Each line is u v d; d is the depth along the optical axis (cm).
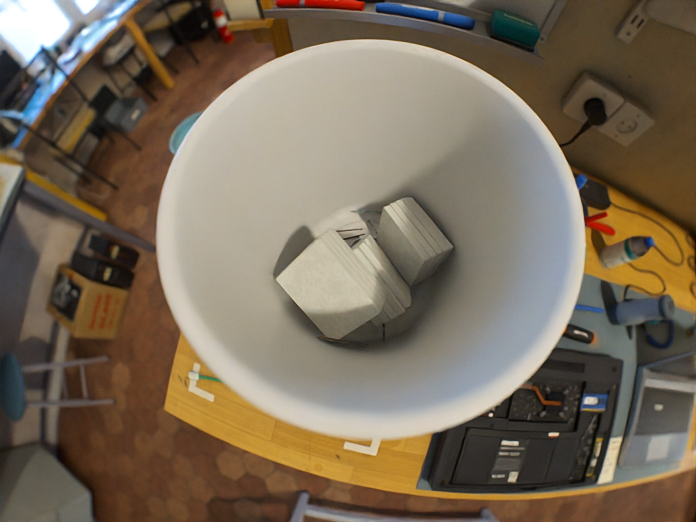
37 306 88.9
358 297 25.8
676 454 26.9
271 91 19.2
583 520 82.1
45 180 82.6
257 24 35.8
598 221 44.0
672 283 40.0
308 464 33.7
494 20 23.7
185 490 92.9
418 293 40.4
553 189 15.8
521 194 19.5
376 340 37.5
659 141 30.0
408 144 28.6
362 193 40.0
